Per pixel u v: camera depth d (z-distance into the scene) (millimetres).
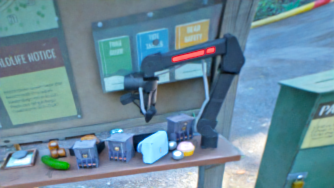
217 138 1128
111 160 1197
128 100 1088
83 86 1236
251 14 1061
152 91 1052
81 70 1193
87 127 1343
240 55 904
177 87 1249
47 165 1220
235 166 2581
